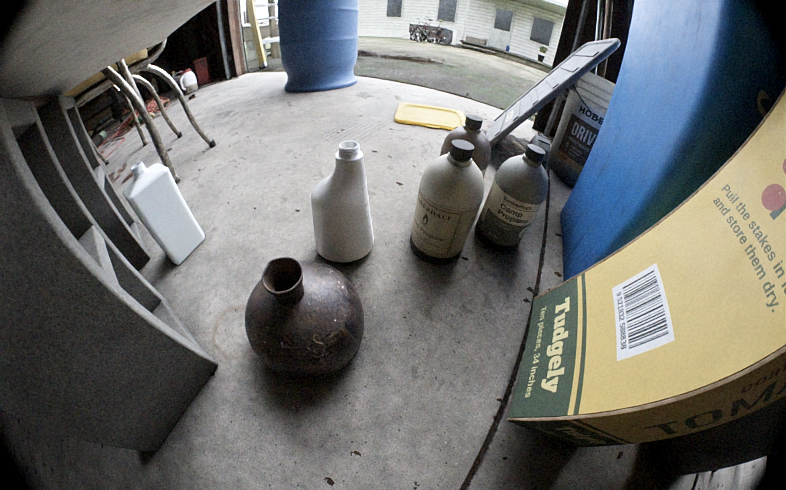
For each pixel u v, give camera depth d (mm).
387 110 933
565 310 238
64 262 67
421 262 420
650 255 150
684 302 94
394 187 559
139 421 135
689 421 61
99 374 95
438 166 317
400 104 962
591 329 184
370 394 274
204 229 439
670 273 118
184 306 319
